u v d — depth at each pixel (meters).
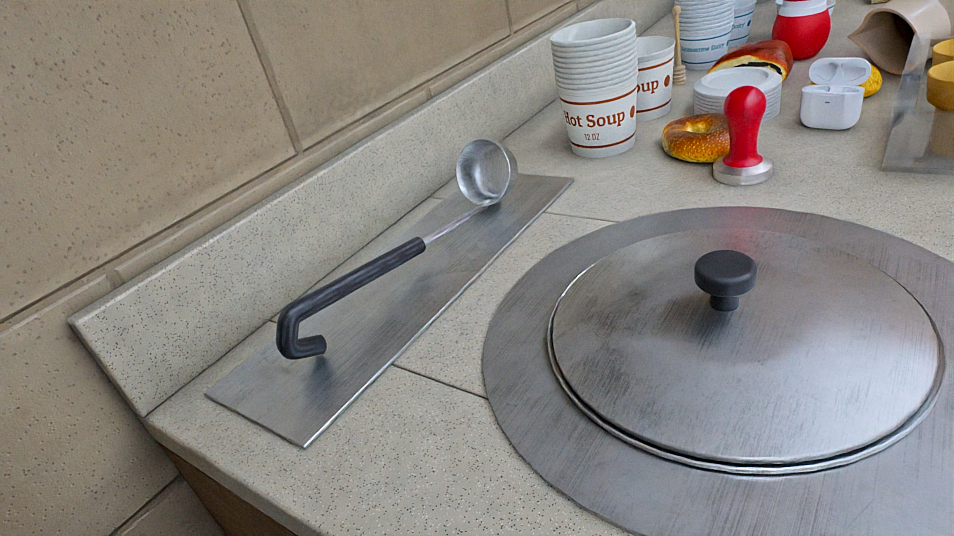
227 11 0.496
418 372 0.456
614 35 0.633
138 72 0.447
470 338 0.478
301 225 0.571
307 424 0.426
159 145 0.468
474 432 0.394
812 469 0.316
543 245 0.574
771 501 0.308
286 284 0.568
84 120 0.423
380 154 0.641
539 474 0.354
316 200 0.581
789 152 0.632
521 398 0.406
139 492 0.502
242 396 0.467
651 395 0.368
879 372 0.348
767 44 0.792
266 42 0.530
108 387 0.467
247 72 0.520
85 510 0.468
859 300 0.398
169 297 0.475
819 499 0.304
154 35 0.452
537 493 0.345
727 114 0.575
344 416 0.431
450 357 0.463
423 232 0.638
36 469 0.435
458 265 0.567
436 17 0.706
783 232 0.506
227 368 0.509
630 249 0.514
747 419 0.339
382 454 0.393
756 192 0.577
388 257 0.533
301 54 0.562
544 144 0.787
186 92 0.479
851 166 0.582
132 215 0.460
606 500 0.328
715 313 0.407
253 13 0.515
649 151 0.704
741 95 0.561
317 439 0.417
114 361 0.448
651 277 0.459
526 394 0.408
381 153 0.642
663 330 0.405
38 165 0.405
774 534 0.294
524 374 0.425
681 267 0.461
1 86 0.382
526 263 0.554
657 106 0.776
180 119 0.479
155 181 0.471
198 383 0.499
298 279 0.579
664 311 0.421
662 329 0.406
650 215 0.574
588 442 0.364
